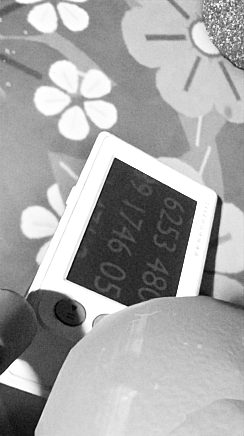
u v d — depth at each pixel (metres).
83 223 0.163
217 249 0.211
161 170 0.192
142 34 0.225
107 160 0.181
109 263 0.162
